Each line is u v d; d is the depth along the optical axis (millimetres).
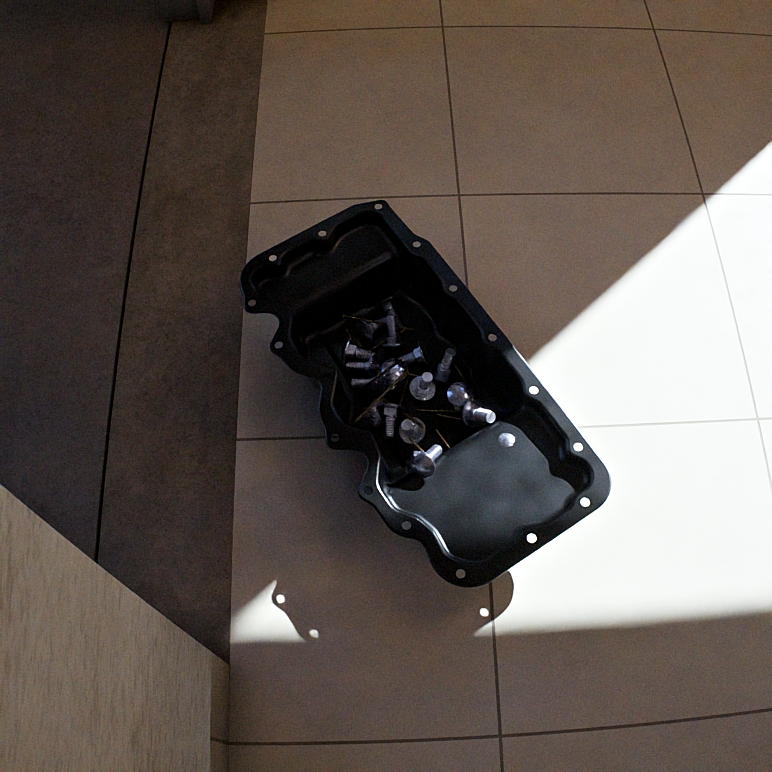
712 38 1262
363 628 876
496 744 823
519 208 1109
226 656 863
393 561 908
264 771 812
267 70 1224
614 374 1003
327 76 1216
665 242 1086
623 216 1104
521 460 879
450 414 980
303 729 831
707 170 1141
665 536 917
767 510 928
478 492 864
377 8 1283
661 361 1011
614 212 1107
